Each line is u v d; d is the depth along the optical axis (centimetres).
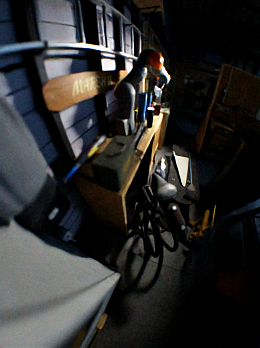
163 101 240.1
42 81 34.8
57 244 54.9
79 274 33.7
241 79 109.5
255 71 215.1
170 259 108.5
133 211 147.7
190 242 113.8
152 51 61.4
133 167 71.8
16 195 21.3
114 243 126.5
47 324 6.5
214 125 171.5
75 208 102.4
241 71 100.4
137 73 70.7
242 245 97.1
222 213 120.0
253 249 77.9
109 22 55.7
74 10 29.1
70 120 69.8
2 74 21.4
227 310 52.2
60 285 18.6
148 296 83.8
